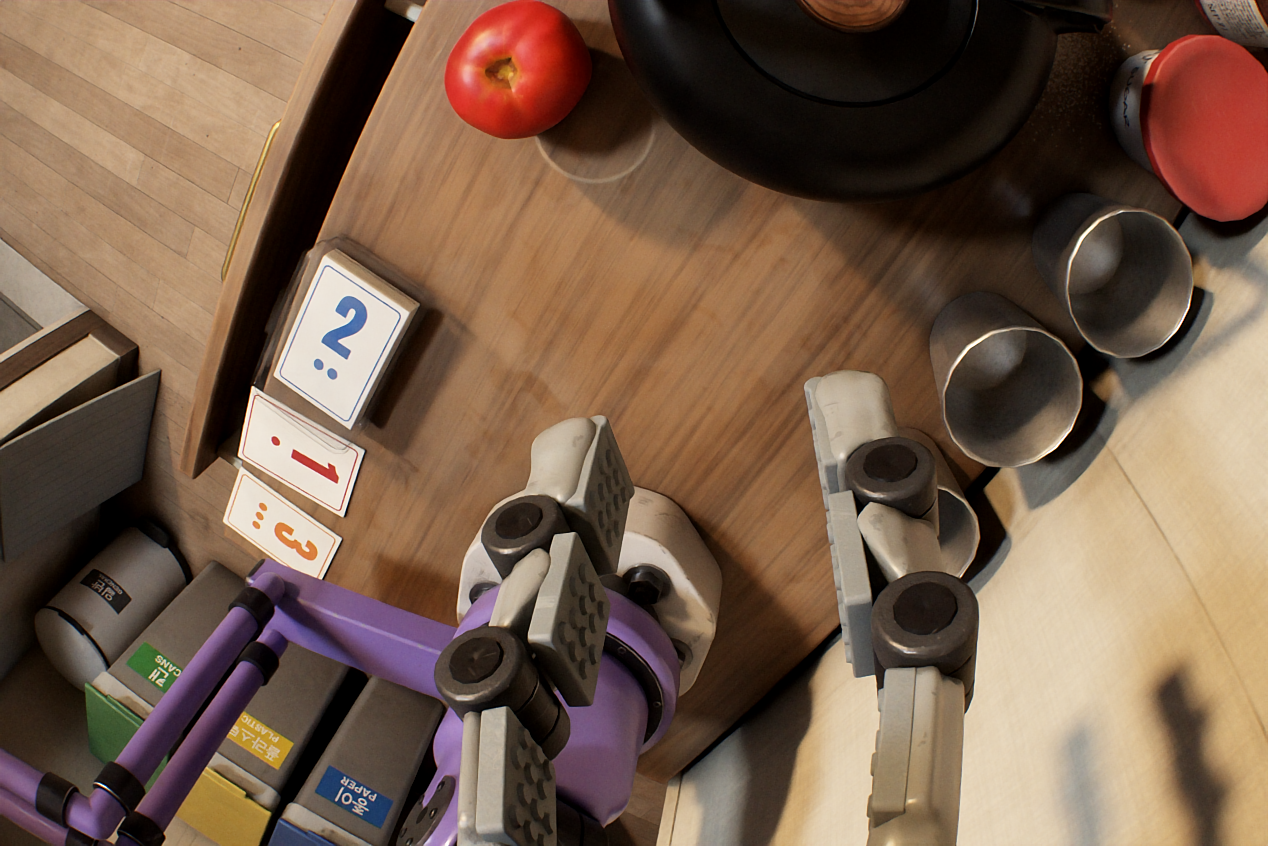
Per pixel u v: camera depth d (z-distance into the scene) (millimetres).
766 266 383
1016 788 263
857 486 105
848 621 94
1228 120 242
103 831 248
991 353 378
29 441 1146
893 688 80
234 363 496
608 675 360
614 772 340
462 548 492
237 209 1276
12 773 239
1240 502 226
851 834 345
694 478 442
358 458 473
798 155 270
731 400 418
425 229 402
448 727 335
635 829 1862
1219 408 260
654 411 428
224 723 367
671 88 268
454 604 516
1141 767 209
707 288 393
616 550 132
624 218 384
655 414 429
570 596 109
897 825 69
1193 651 216
